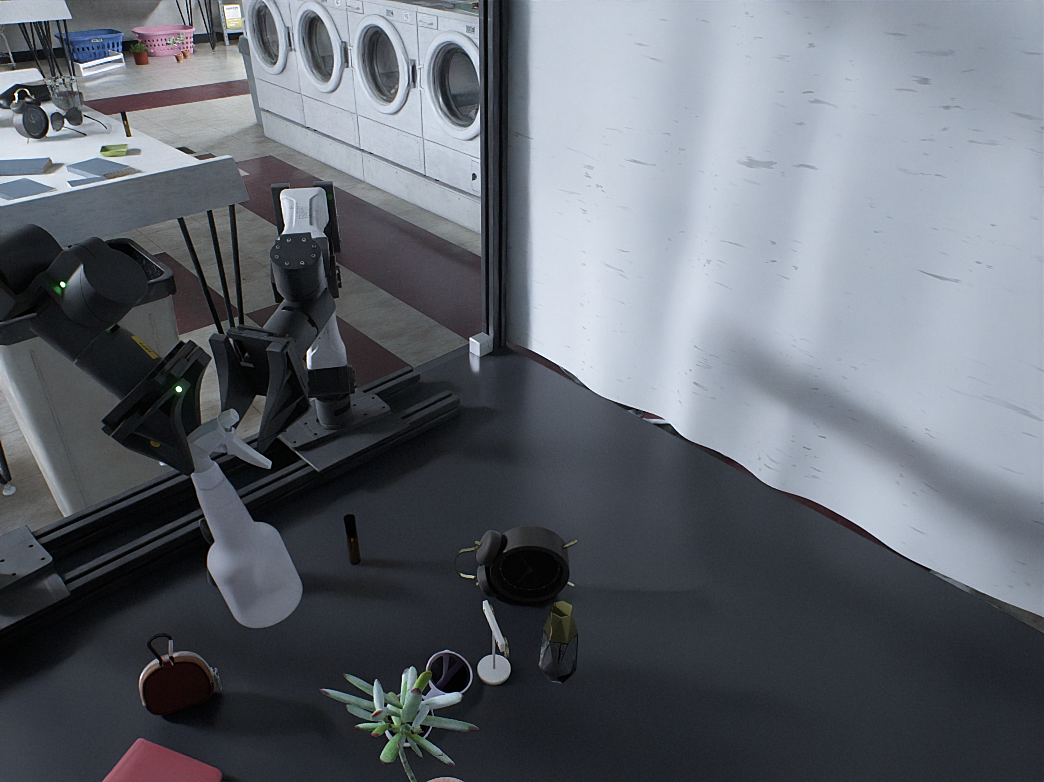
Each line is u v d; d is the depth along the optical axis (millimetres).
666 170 1318
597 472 1414
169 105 6650
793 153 1146
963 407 1098
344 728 979
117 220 2228
